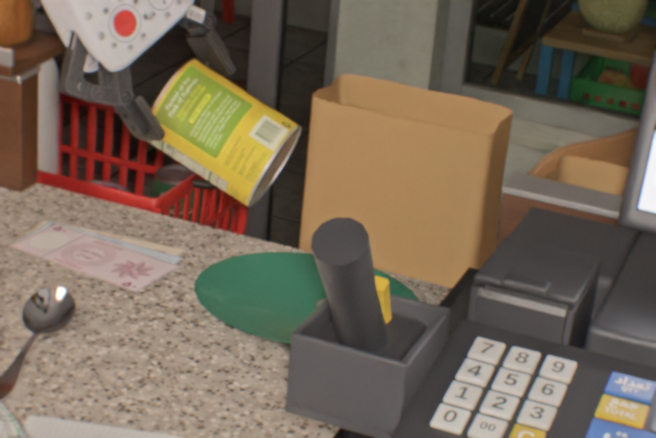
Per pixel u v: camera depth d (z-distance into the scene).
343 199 1.706
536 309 0.998
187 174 1.876
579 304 1.005
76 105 1.977
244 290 1.399
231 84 1.170
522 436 0.917
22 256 1.428
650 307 1.024
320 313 0.979
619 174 1.690
